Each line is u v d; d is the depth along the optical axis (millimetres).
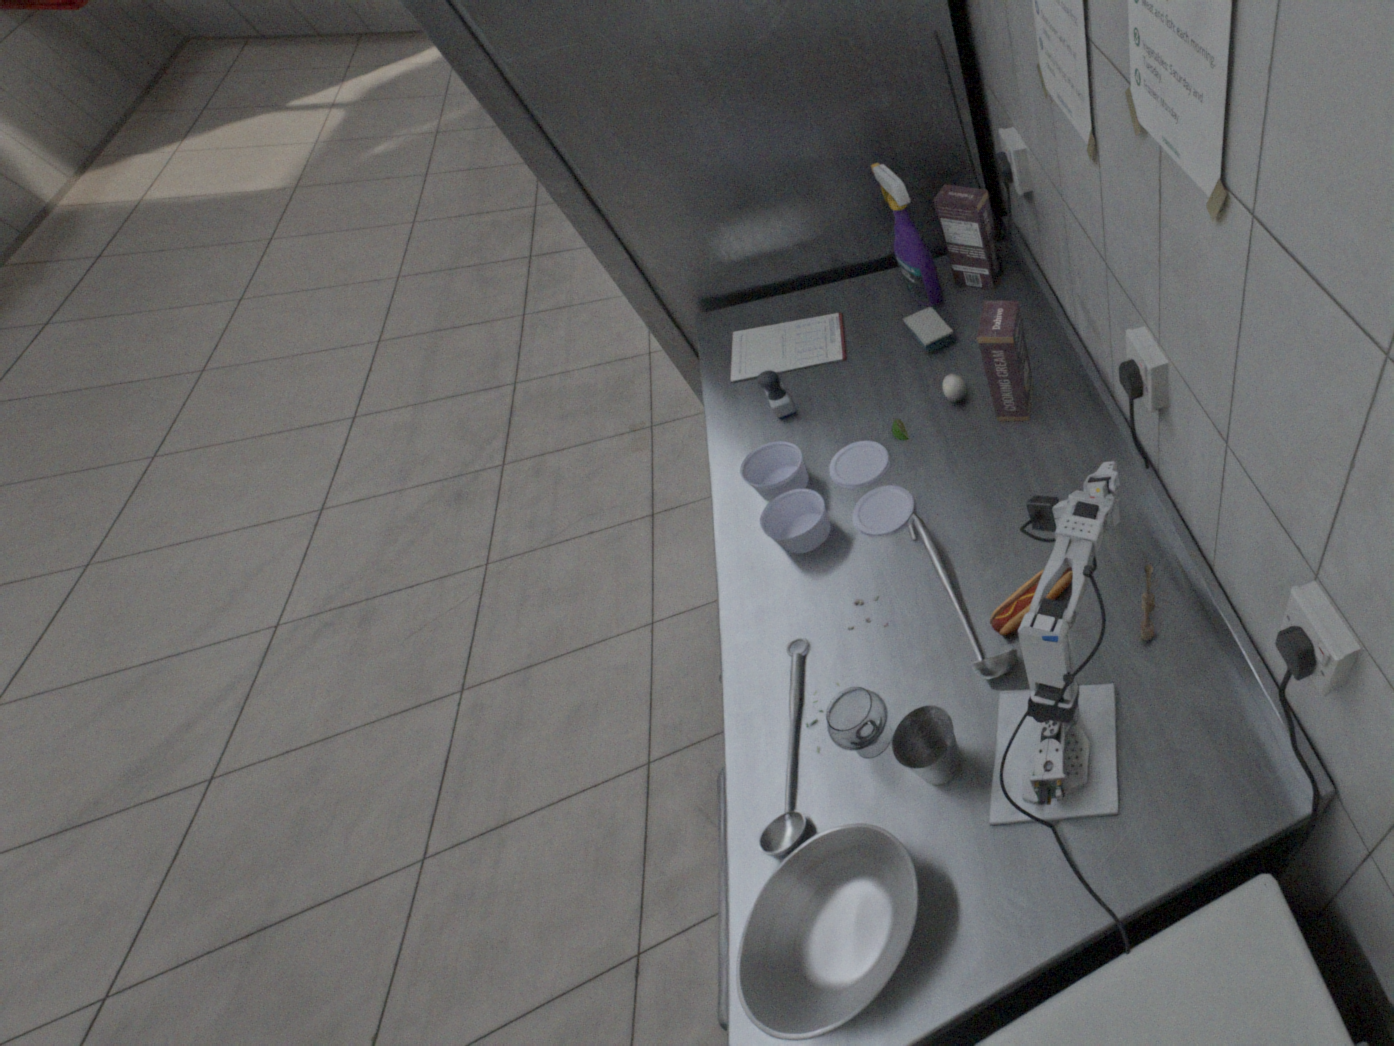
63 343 2780
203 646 2071
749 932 798
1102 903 857
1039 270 1553
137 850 1782
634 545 2236
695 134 1364
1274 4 528
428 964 1613
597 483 2388
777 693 1027
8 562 2245
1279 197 595
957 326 1529
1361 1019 1111
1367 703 740
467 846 1742
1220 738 978
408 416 2576
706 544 2234
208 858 1762
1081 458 1294
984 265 1559
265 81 3983
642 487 2376
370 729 1916
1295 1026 799
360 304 2938
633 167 1363
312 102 3879
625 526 2280
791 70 1354
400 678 1995
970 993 814
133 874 1754
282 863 1746
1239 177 646
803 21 1314
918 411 1372
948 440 1324
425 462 2449
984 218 1497
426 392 2647
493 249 3176
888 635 1079
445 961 1614
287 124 3739
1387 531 600
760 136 1404
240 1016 1590
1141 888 871
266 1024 1578
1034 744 966
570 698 1943
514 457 2460
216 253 3111
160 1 4108
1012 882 877
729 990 825
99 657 2064
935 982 821
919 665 1049
